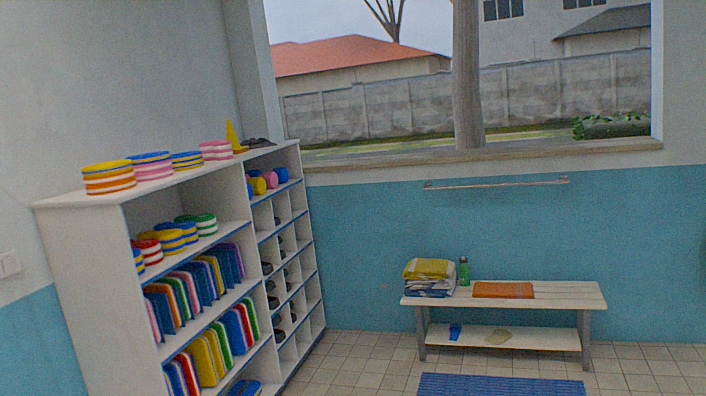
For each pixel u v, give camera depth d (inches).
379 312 129.01
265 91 124.70
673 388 91.16
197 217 88.74
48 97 72.95
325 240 128.54
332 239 127.77
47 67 72.90
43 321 70.43
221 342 87.67
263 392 103.69
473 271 117.37
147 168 76.05
